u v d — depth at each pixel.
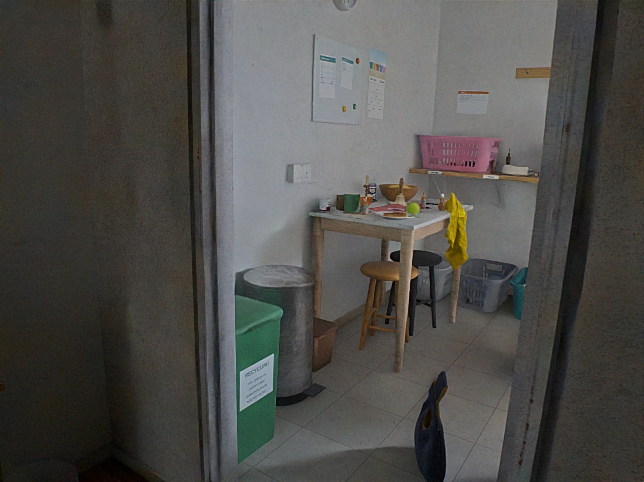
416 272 2.484
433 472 1.509
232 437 1.394
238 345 1.526
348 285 2.948
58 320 1.435
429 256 2.824
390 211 2.403
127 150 1.320
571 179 0.705
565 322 0.842
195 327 1.285
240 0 1.860
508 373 2.353
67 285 1.444
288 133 2.240
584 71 0.671
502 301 3.342
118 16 1.250
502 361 2.483
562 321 0.834
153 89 1.216
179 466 1.442
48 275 1.390
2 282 1.282
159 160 1.248
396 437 1.823
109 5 1.265
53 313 1.419
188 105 1.156
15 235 1.294
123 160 1.338
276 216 2.257
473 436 1.837
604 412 0.740
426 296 3.404
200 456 1.373
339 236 2.770
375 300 2.685
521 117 3.339
